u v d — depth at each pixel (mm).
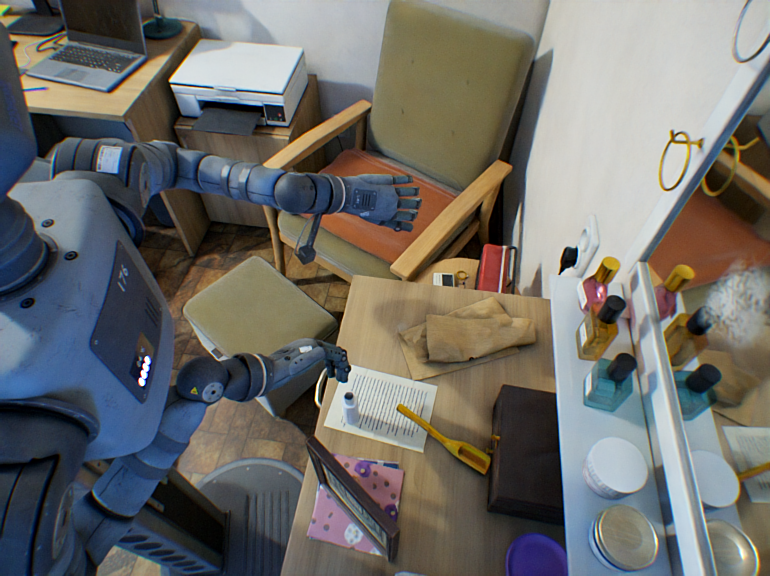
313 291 2093
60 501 358
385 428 863
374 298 1033
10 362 359
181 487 1039
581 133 1137
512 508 746
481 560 742
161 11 1997
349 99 2189
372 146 2008
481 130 1698
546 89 1623
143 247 2231
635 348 712
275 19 1955
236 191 773
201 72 1799
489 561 742
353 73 2088
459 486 807
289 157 1724
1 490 335
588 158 1058
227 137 1861
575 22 1332
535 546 743
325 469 717
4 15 1991
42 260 408
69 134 2596
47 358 370
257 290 1628
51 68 1730
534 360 949
